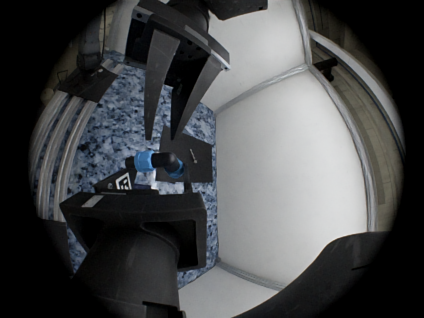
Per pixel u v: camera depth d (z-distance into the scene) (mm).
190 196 60
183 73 85
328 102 307
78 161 175
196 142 621
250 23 236
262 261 369
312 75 358
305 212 321
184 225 63
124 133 317
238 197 562
